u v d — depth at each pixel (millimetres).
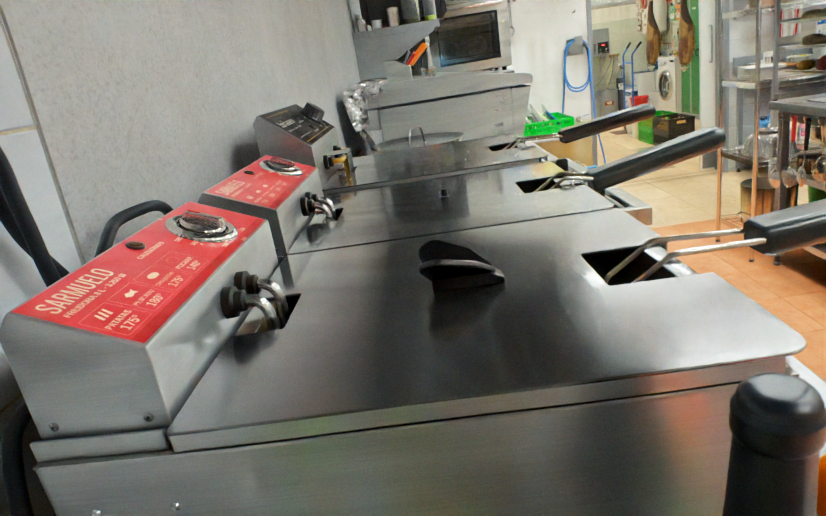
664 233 3699
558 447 307
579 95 4725
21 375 309
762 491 189
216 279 408
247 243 485
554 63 4646
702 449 306
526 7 4512
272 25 1312
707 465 310
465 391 295
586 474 312
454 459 310
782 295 2647
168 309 345
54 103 478
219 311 406
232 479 315
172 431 302
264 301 418
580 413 299
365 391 310
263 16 1240
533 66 4654
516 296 399
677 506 319
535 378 297
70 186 486
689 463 310
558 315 362
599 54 9286
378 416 296
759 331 306
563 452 308
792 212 420
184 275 394
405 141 2055
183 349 344
